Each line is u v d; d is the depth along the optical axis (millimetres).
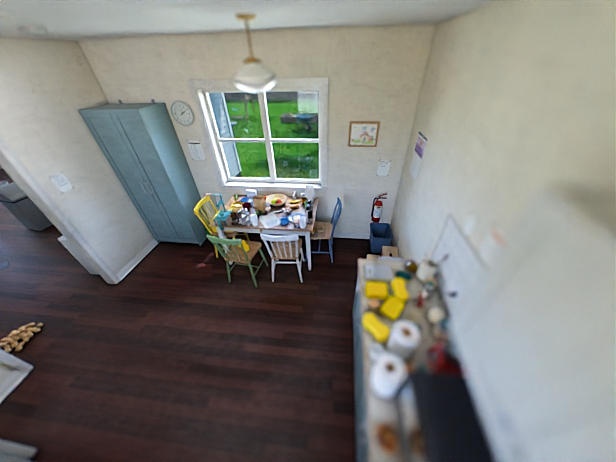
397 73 2294
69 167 2415
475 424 866
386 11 1474
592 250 434
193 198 3361
